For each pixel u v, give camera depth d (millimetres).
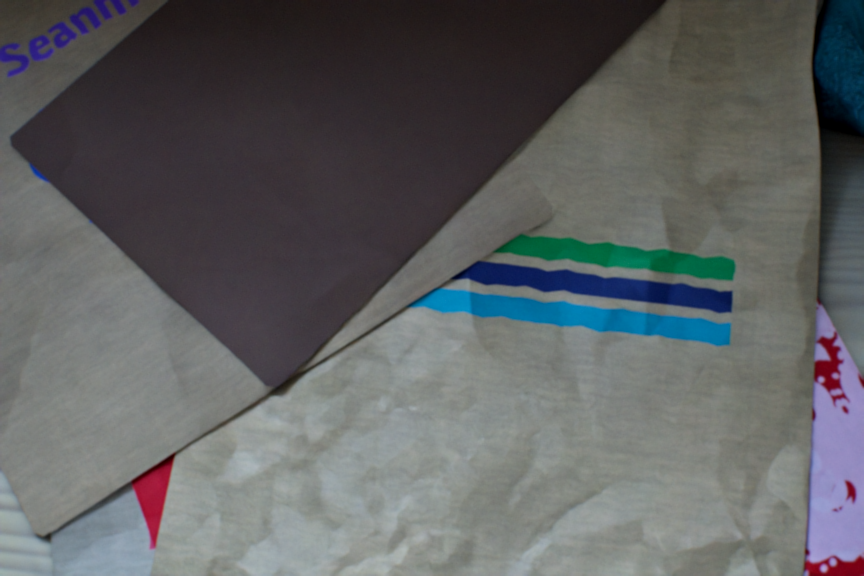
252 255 475
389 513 440
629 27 511
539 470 444
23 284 476
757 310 466
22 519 443
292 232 478
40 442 452
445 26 513
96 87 506
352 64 506
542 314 466
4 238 483
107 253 478
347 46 509
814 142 479
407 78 502
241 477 445
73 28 521
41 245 481
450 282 471
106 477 445
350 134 493
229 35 514
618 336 462
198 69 508
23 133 498
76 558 436
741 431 448
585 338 462
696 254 475
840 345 462
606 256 475
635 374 457
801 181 479
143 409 454
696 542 434
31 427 454
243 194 484
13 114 505
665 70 505
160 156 492
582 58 506
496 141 490
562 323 465
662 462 444
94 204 485
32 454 450
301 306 466
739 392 454
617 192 484
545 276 472
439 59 506
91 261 477
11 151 498
